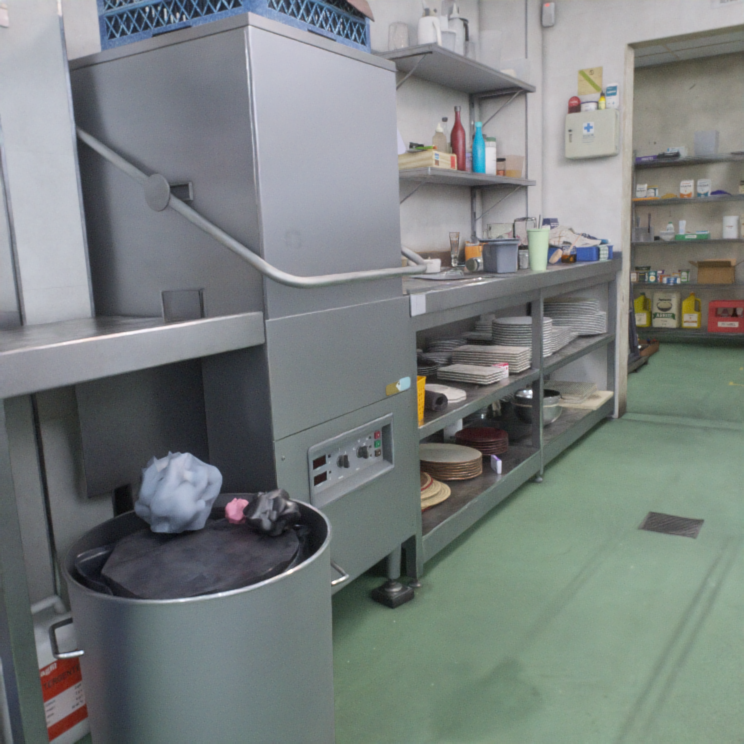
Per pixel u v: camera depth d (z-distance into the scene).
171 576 1.269
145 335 1.298
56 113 1.713
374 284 1.938
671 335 6.948
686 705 1.677
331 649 1.388
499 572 2.375
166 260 1.728
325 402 1.770
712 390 4.855
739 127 6.352
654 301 6.841
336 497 1.827
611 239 4.090
